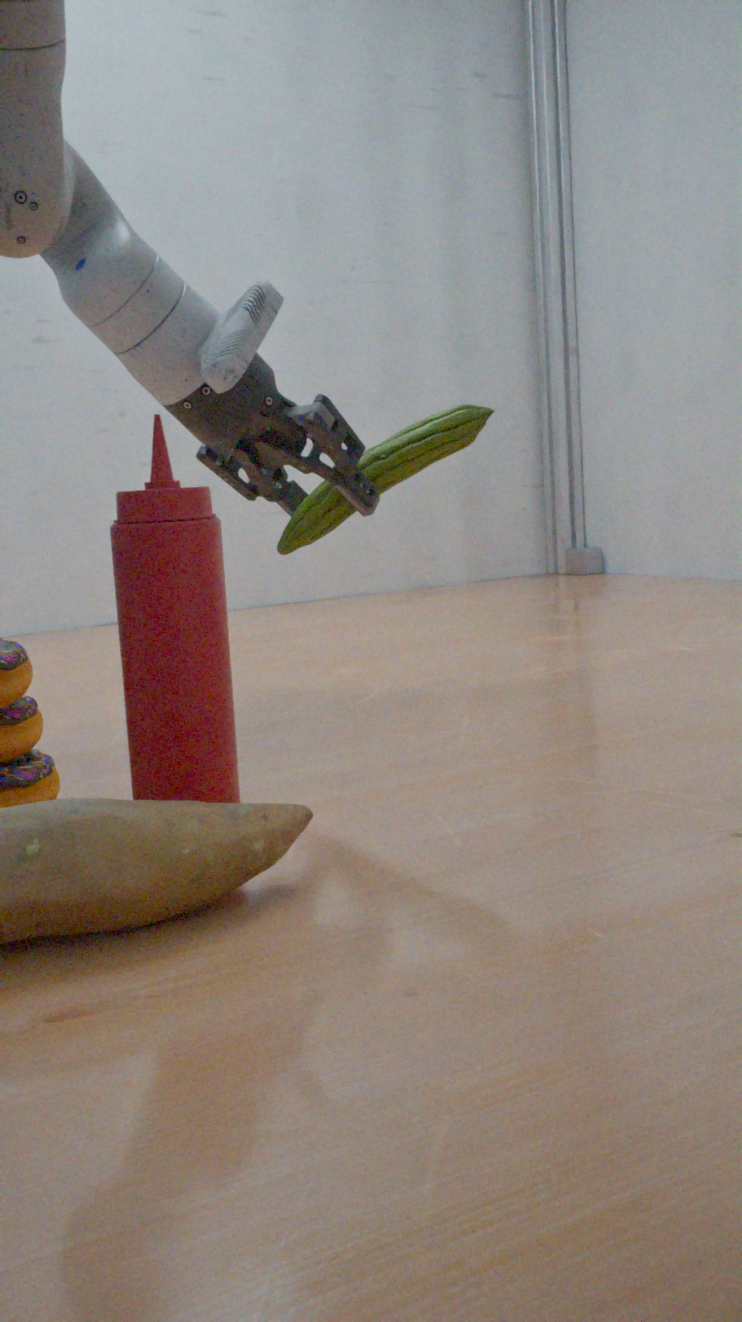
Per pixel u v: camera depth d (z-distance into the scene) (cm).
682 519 181.8
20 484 160.6
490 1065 40.7
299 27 173.3
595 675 108.9
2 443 159.0
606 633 132.9
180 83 165.9
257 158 171.9
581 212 191.3
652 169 178.9
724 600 154.1
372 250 181.3
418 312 186.2
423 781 76.8
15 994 48.6
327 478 101.6
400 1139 36.6
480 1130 36.9
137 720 65.4
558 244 191.7
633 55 178.9
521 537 198.7
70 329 161.8
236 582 175.8
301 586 180.7
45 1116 39.2
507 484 196.6
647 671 109.3
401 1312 29.2
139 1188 34.9
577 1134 36.3
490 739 87.0
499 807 70.2
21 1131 38.4
